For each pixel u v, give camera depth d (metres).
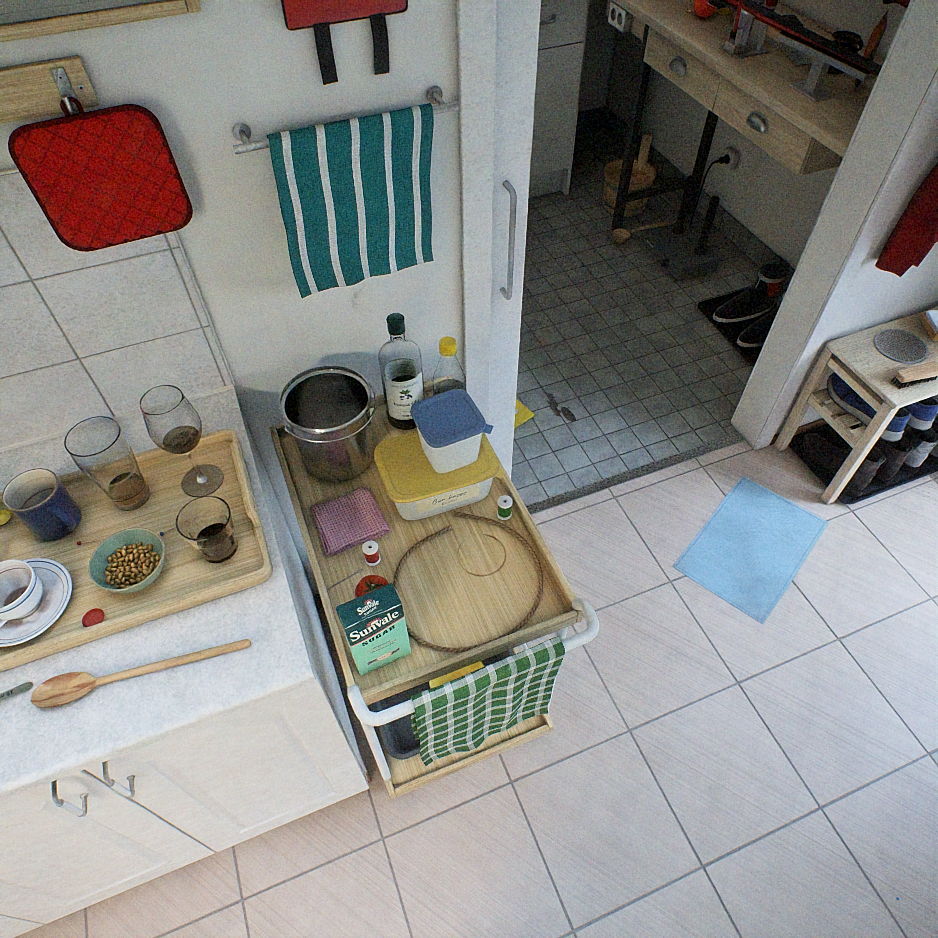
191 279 1.146
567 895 1.586
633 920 1.555
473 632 1.167
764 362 2.201
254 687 0.973
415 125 1.042
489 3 1.002
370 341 1.398
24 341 1.116
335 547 1.256
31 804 1.016
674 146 3.322
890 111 1.555
